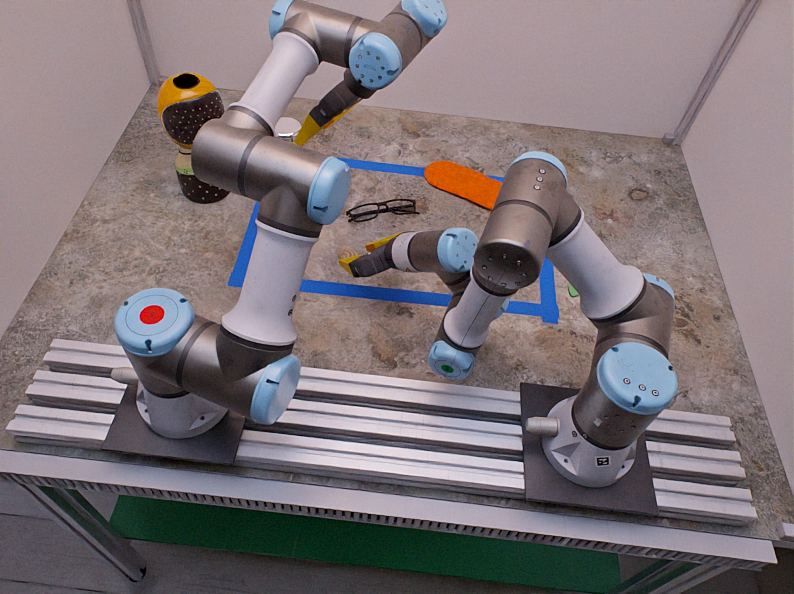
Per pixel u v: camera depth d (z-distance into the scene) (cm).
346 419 88.6
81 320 100.0
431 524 86.6
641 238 120.3
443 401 90.7
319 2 123.1
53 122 104.3
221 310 103.0
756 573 167.6
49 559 158.6
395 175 127.0
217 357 69.7
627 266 79.1
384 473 83.5
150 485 84.6
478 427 88.5
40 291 103.0
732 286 111.5
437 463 85.1
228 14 127.0
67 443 85.6
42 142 101.8
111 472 85.3
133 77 131.4
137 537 141.0
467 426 88.4
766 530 86.2
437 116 140.5
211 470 86.1
